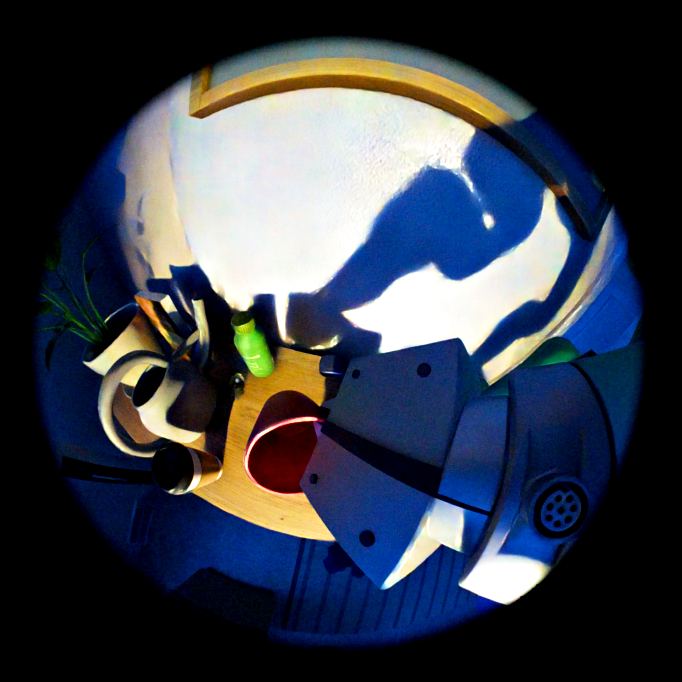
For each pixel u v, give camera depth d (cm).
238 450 18.9
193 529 27.9
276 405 13.5
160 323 17.6
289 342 35.8
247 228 16.7
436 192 10.4
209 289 26.3
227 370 28.0
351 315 26.8
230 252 19.8
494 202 8.4
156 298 13.3
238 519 43.6
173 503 33.2
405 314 24.5
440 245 15.0
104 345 9.5
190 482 8.3
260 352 23.3
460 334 24.9
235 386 25.7
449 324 23.9
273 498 15.2
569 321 11.5
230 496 13.6
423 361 5.8
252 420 22.9
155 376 14.3
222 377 26.7
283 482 11.9
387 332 28.3
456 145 5.4
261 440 14.5
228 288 25.7
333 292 23.8
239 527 40.2
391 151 8.2
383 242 16.7
